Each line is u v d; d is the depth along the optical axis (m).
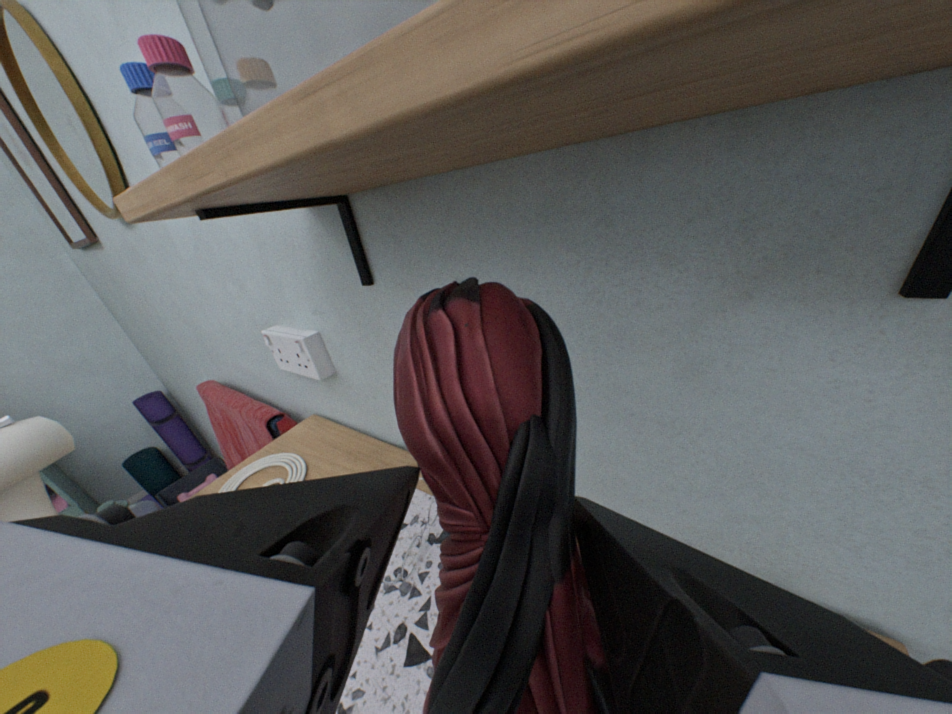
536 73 0.073
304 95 0.109
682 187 0.203
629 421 0.308
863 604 0.272
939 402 0.187
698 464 0.291
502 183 0.261
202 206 0.231
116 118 0.556
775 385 0.229
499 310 0.096
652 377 0.274
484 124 0.116
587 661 0.066
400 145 0.130
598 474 0.363
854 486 0.233
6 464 0.293
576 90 0.091
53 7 0.491
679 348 0.251
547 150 0.233
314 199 0.323
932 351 0.179
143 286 0.995
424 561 0.379
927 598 0.243
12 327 1.315
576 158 0.226
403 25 0.082
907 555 0.236
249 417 0.758
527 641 0.064
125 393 1.639
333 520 0.055
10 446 0.297
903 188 0.157
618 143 0.209
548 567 0.072
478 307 0.093
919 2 0.062
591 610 0.073
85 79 0.548
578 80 0.082
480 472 0.082
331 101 0.104
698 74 0.093
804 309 0.200
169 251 0.730
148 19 0.388
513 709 0.060
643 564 0.057
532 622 0.066
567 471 0.082
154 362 1.567
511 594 0.069
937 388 0.185
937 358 0.179
